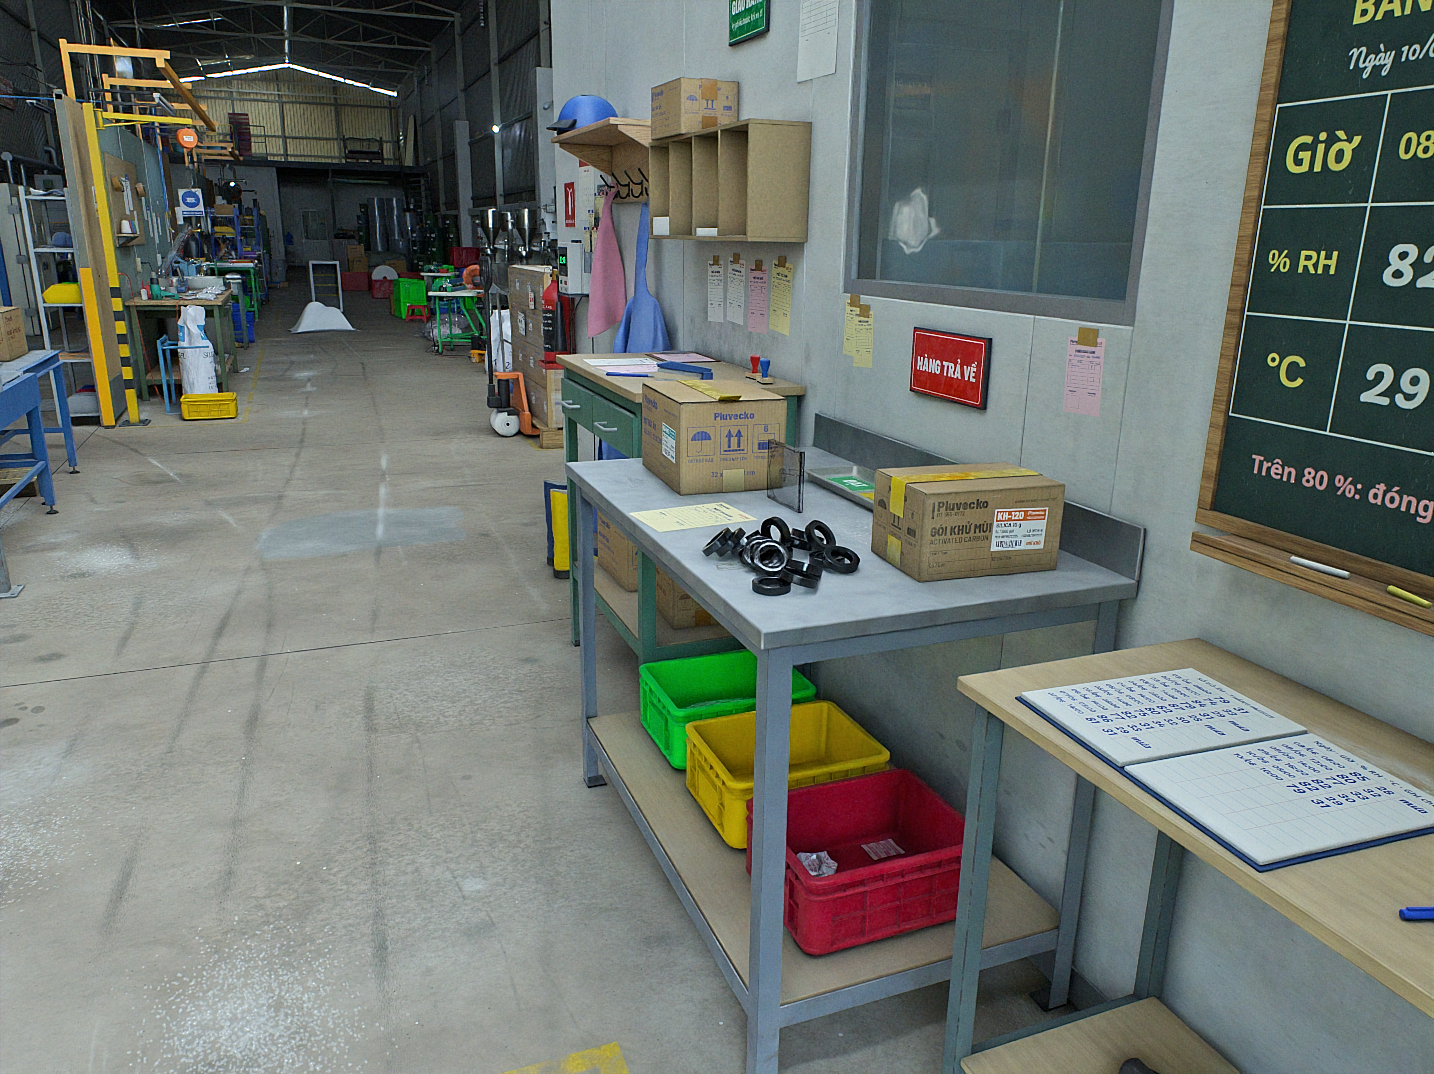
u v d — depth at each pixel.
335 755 2.829
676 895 2.255
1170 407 1.604
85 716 3.031
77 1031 1.847
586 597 2.587
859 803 2.089
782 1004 1.692
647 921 2.168
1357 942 0.900
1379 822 1.071
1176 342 1.581
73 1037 1.833
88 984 1.962
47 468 5.083
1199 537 1.447
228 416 7.746
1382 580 1.284
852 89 2.420
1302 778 1.157
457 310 17.294
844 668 2.714
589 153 4.118
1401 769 1.200
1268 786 1.138
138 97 32.119
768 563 1.700
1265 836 1.042
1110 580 1.693
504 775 2.741
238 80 40.291
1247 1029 1.576
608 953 2.070
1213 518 1.519
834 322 2.590
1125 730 1.259
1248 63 1.419
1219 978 1.618
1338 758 1.203
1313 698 1.384
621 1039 1.849
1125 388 1.691
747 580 1.663
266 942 2.085
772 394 2.261
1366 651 1.337
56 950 2.052
